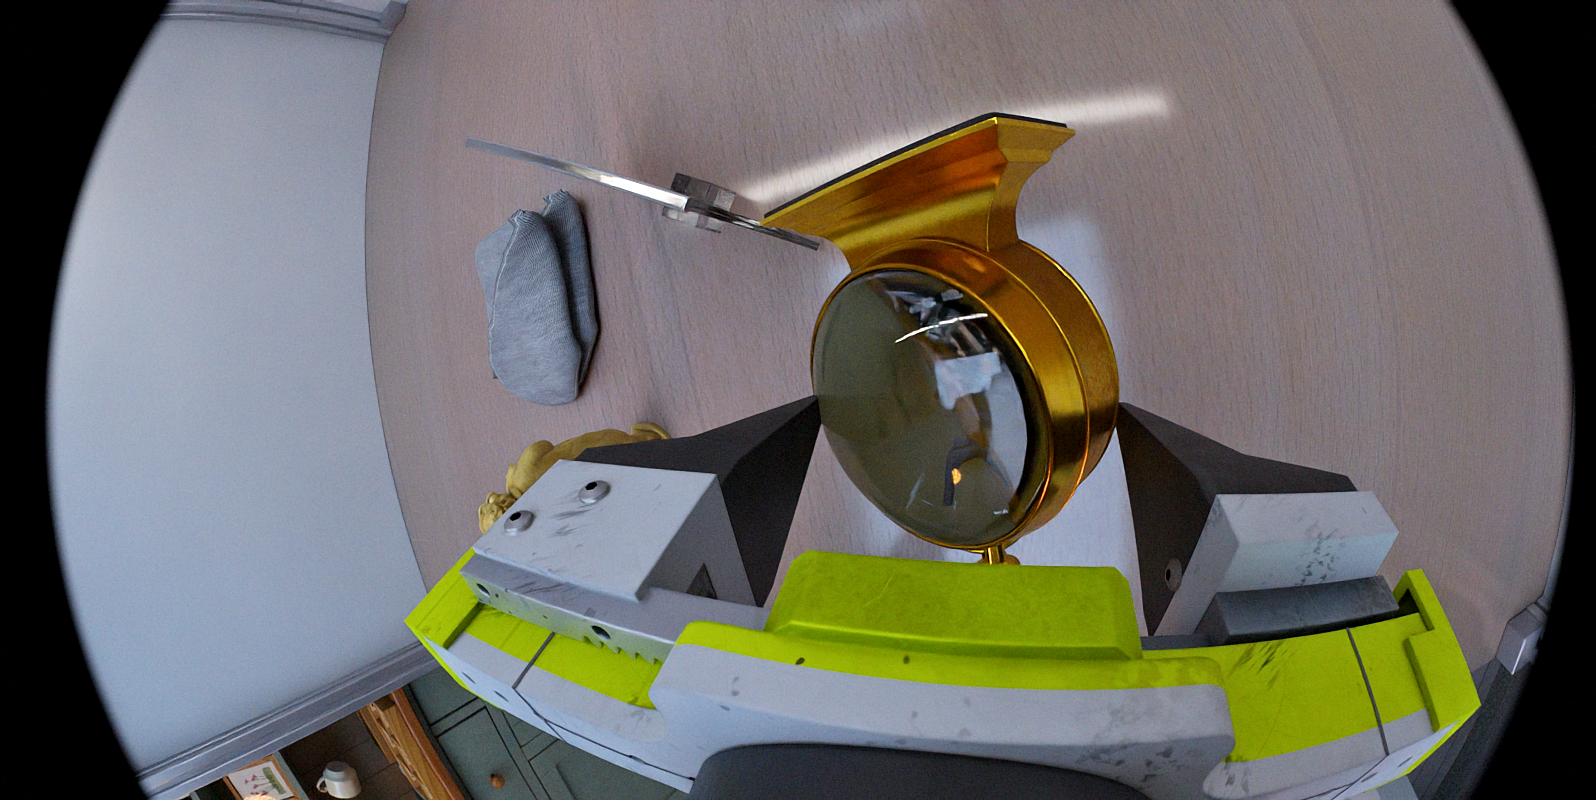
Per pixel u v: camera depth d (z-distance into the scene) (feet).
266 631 1.154
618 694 0.199
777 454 0.366
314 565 1.471
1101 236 0.727
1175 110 0.620
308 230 1.515
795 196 0.930
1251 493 0.203
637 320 1.128
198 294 0.978
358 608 1.634
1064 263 0.762
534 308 1.069
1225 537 0.184
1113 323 0.745
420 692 2.195
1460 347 0.392
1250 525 0.176
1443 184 0.343
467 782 2.252
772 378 1.013
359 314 1.824
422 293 1.566
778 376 1.007
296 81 1.244
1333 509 0.164
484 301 1.379
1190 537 0.225
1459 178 0.306
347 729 2.271
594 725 0.184
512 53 1.209
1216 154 0.607
